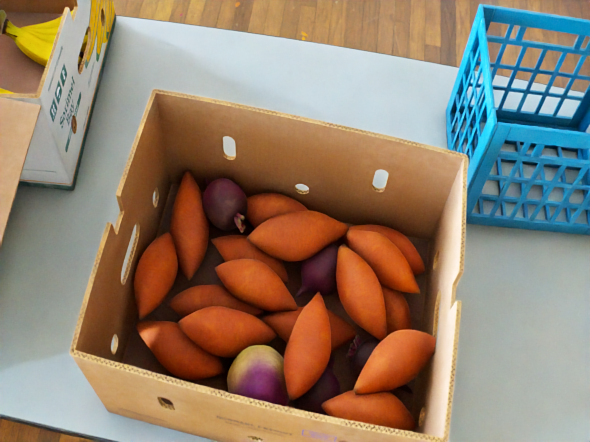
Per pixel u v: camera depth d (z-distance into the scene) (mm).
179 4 2405
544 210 1213
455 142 1215
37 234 1148
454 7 2462
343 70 1336
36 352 1056
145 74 1312
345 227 1080
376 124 1281
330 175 1076
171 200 1172
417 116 1295
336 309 1097
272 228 1036
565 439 1029
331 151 1027
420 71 1345
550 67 2358
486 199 1216
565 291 1144
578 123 1285
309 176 1091
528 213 1211
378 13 2426
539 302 1133
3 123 902
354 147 1008
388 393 929
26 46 1258
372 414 906
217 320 967
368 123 1281
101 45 1281
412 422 933
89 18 1186
